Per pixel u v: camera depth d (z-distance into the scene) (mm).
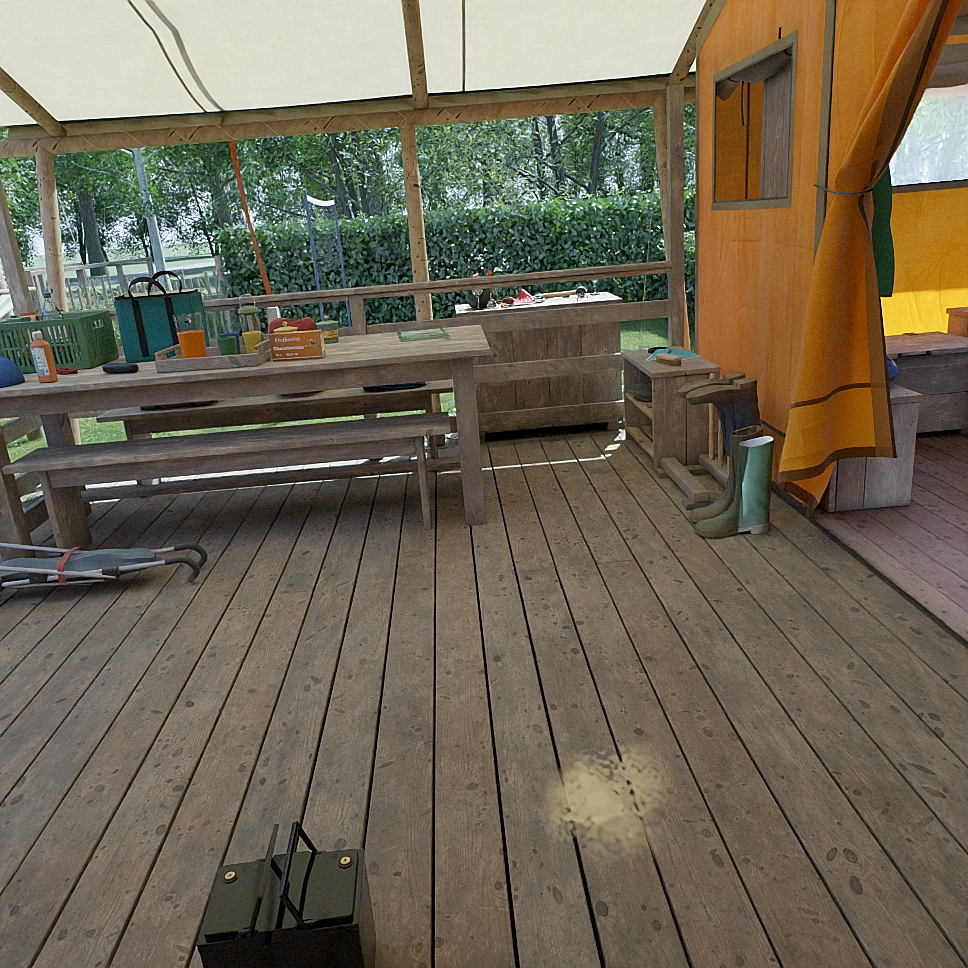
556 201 9110
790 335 3286
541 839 1724
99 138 4708
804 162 3032
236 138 4764
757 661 2312
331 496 4044
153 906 1638
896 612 2514
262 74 4329
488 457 4476
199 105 4627
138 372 3358
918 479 3612
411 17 3884
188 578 3134
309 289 8896
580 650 2445
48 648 2736
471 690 2286
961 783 1788
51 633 2841
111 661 2614
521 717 2144
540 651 2457
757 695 2155
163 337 3610
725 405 3379
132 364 3339
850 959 1405
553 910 1548
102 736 2222
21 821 1916
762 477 3101
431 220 8998
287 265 8815
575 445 4566
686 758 1945
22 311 4252
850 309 2832
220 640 2689
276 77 4371
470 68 4510
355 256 8815
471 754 2014
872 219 2741
